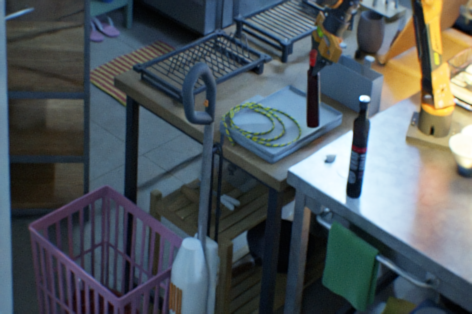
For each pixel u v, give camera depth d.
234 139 2.938
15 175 4.103
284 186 2.816
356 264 2.616
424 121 2.928
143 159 4.412
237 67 3.231
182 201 3.369
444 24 3.589
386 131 2.971
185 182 4.295
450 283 2.469
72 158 3.900
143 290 2.930
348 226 2.689
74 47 4.037
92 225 3.304
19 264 3.765
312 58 2.659
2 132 1.688
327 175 2.753
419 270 2.558
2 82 1.656
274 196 2.864
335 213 2.710
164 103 3.086
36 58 3.936
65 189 4.053
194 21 5.219
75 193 4.036
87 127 3.856
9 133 3.950
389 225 2.588
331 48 2.592
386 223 2.594
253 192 3.447
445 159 2.871
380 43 3.463
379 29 3.437
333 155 2.813
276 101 3.112
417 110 3.089
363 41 3.455
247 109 3.050
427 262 2.503
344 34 3.586
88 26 3.700
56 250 3.012
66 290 3.669
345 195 2.682
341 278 2.662
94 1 5.330
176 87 3.075
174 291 2.789
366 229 2.615
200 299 2.797
